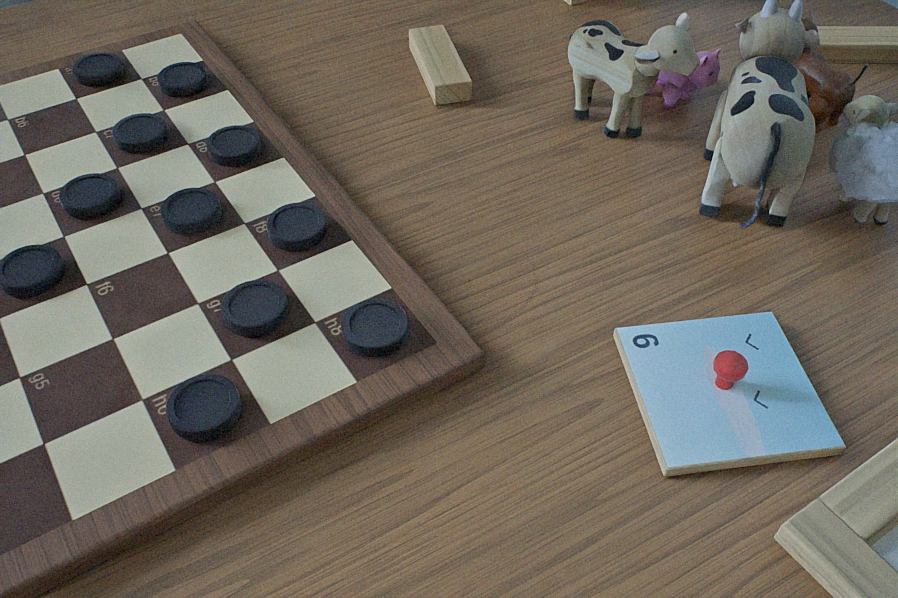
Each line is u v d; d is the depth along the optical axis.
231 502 0.347
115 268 0.424
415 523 0.340
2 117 0.515
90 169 0.480
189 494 0.336
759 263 0.443
